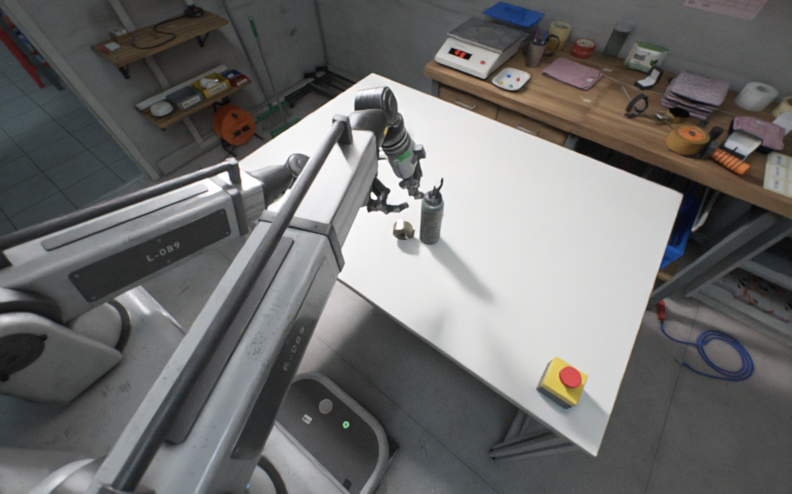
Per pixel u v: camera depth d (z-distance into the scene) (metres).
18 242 0.359
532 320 0.793
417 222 0.970
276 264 0.334
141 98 1.947
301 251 0.345
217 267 1.834
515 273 0.868
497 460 1.269
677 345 1.568
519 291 0.838
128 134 1.986
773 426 1.372
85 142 2.473
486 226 0.960
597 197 1.023
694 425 1.375
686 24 1.358
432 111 1.291
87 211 0.400
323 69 2.828
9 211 2.081
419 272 0.872
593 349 0.752
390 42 2.328
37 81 2.877
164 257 0.468
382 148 0.608
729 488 1.253
